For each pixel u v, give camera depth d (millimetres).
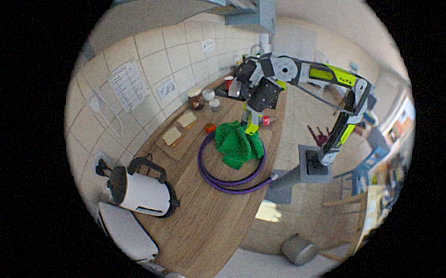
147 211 122
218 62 766
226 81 730
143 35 171
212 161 377
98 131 109
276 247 424
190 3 119
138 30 120
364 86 94
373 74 1123
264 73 203
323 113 1930
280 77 196
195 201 260
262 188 299
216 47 657
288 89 2677
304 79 3025
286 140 1470
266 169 350
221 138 432
